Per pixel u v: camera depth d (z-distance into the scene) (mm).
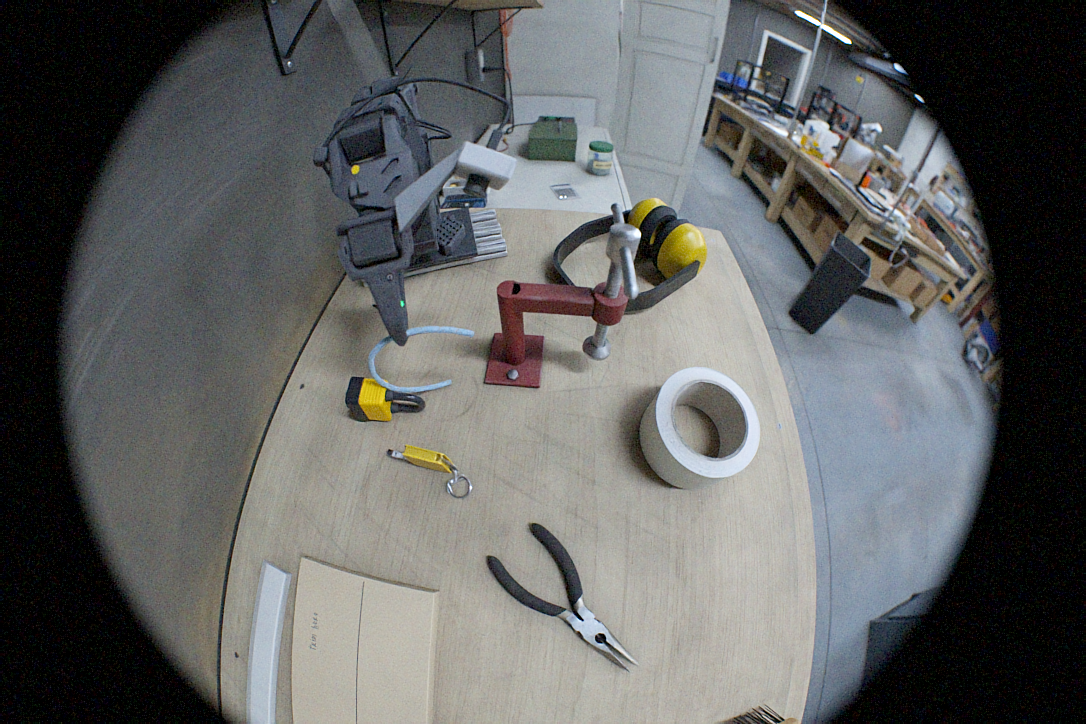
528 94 1347
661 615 206
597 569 235
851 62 2067
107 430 100
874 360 1370
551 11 932
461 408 324
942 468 864
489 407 324
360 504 266
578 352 360
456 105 779
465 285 424
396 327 215
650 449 274
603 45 1062
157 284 150
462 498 273
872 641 489
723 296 410
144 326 141
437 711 157
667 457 248
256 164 232
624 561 237
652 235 427
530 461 292
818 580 779
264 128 223
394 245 183
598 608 215
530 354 352
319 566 213
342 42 273
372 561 236
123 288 114
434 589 226
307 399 330
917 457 962
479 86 945
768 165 2555
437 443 303
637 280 425
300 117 270
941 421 1042
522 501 271
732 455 234
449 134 248
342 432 308
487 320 388
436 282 430
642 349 360
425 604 203
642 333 373
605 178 814
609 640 191
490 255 447
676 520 254
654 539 246
